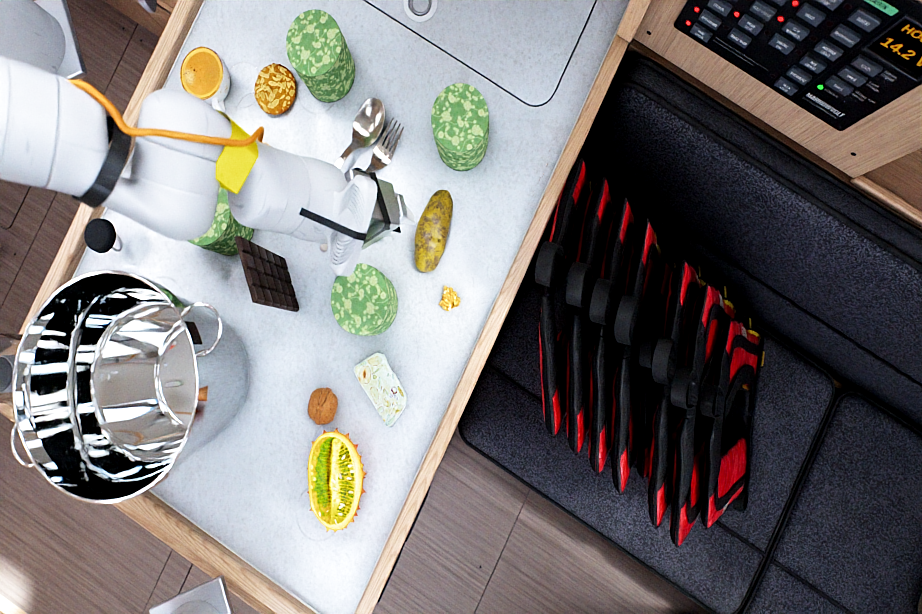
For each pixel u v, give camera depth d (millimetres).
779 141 818
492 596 1652
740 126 809
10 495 1720
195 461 794
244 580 764
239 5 822
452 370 786
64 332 639
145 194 436
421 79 807
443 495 1671
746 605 1204
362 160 805
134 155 447
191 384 798
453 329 789
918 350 943
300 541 783
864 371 1137
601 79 777
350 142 807
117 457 673
